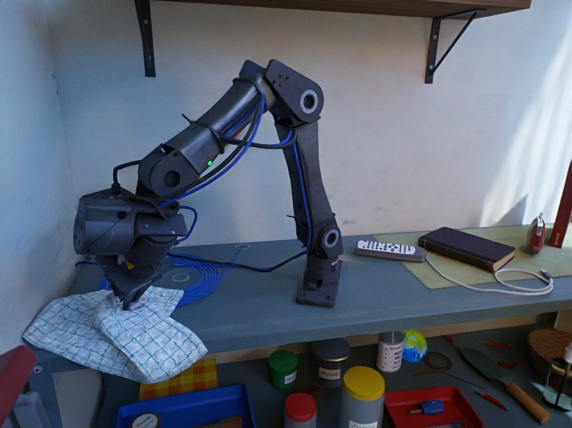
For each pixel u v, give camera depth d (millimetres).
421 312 746
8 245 604
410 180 1112
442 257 972
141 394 1013
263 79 592
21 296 638
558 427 961
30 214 686
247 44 907
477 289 825
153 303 707
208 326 687
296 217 775
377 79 999
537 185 1214
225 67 912
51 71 820
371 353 1199
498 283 860
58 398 771
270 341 681
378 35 965
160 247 563
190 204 997
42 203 740
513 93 1095
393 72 1002
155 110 909
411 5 817
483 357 1173
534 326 1354
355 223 1118
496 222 1225
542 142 1168
